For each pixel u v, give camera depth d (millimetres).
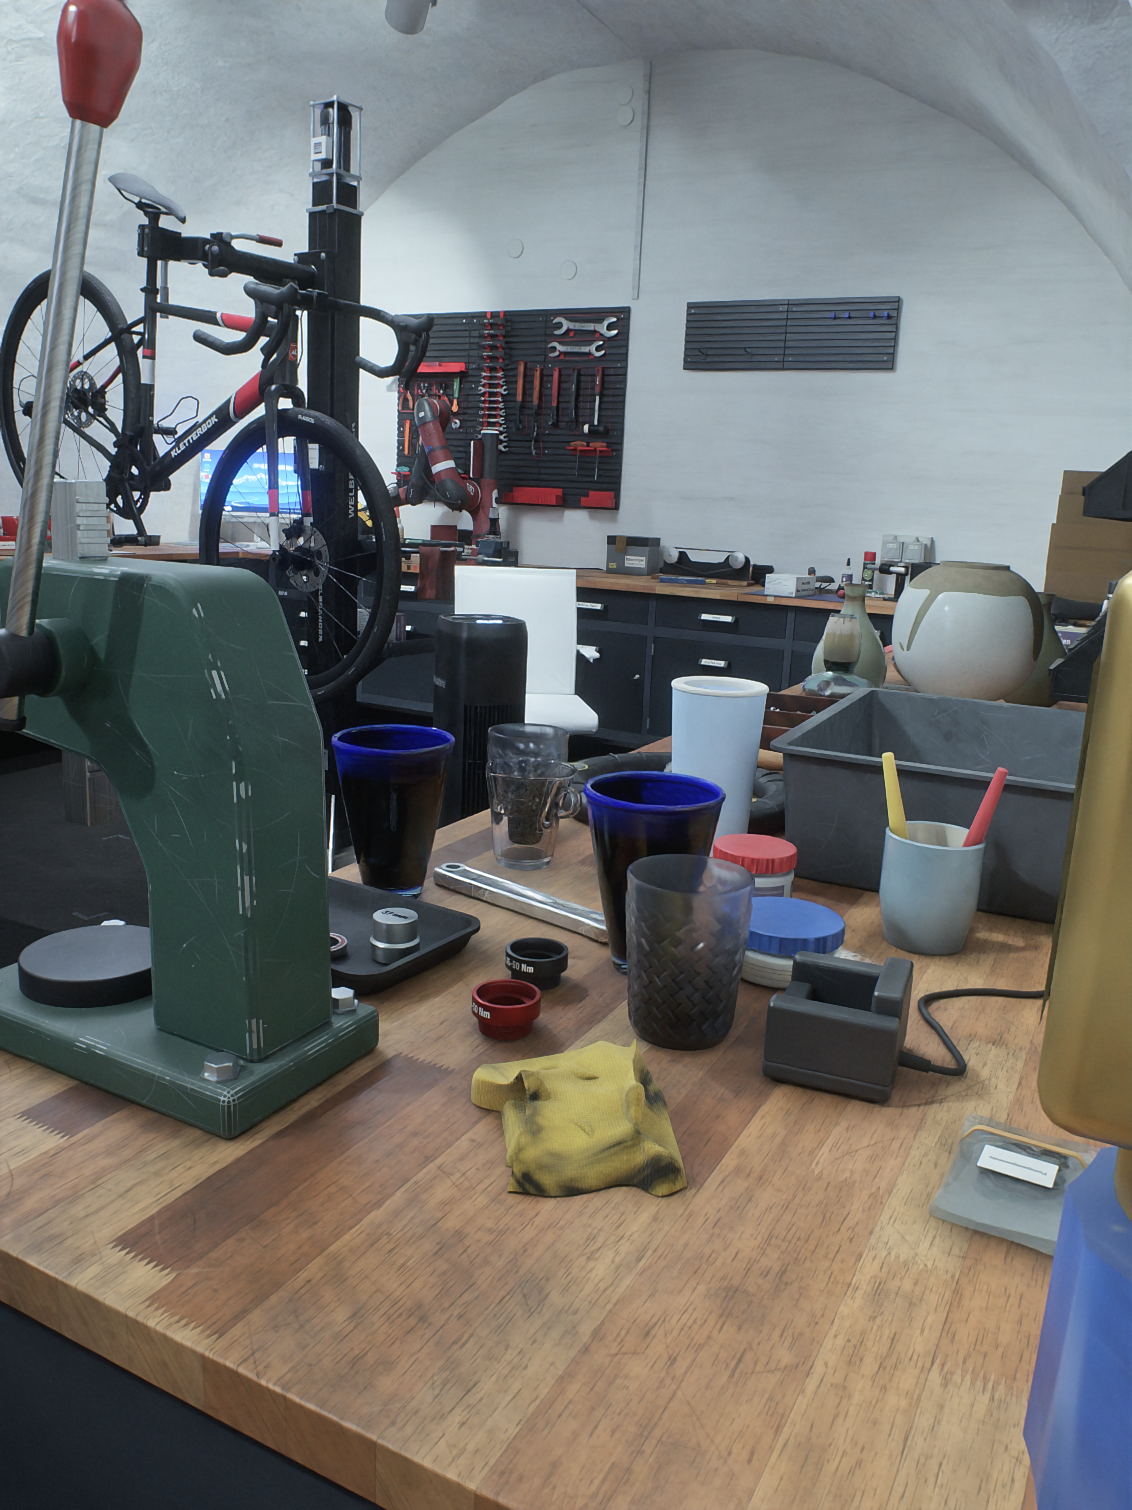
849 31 4064
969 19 3041
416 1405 425
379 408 5926
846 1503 391
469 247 5529
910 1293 500
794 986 731
